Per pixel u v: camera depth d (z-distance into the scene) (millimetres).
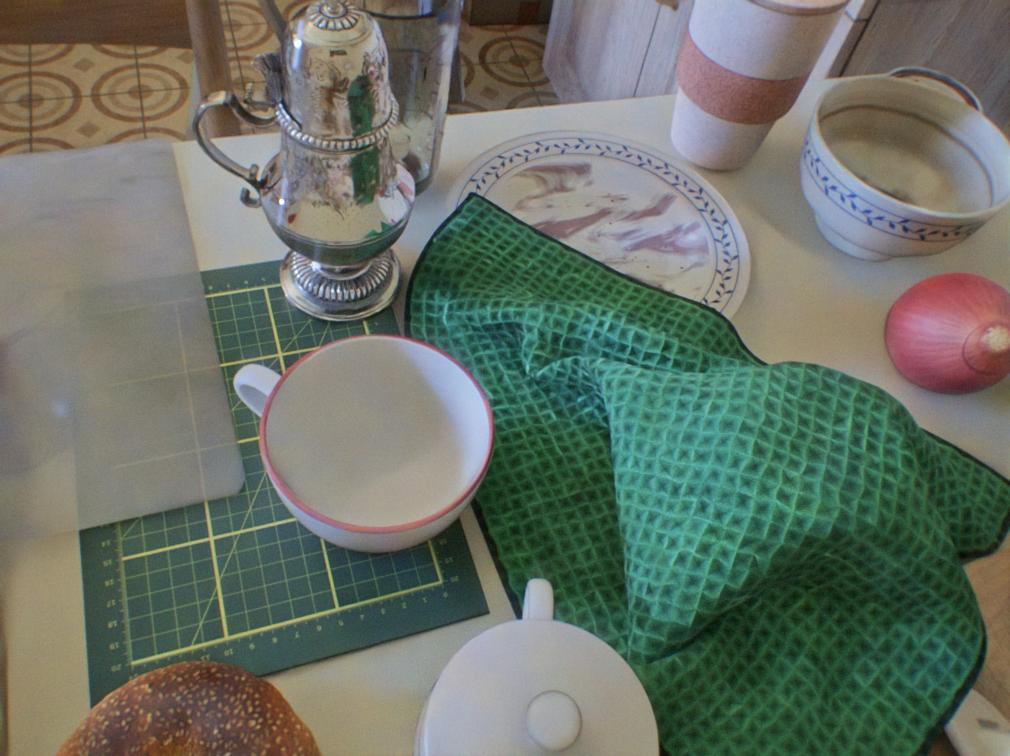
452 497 401
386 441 437
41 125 1609
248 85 401
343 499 416
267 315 485
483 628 401
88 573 390
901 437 371
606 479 452
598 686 315
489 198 542
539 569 418
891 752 370
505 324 471
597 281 521
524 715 303
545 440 461
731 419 367
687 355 452
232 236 519
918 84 568
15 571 390
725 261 533
